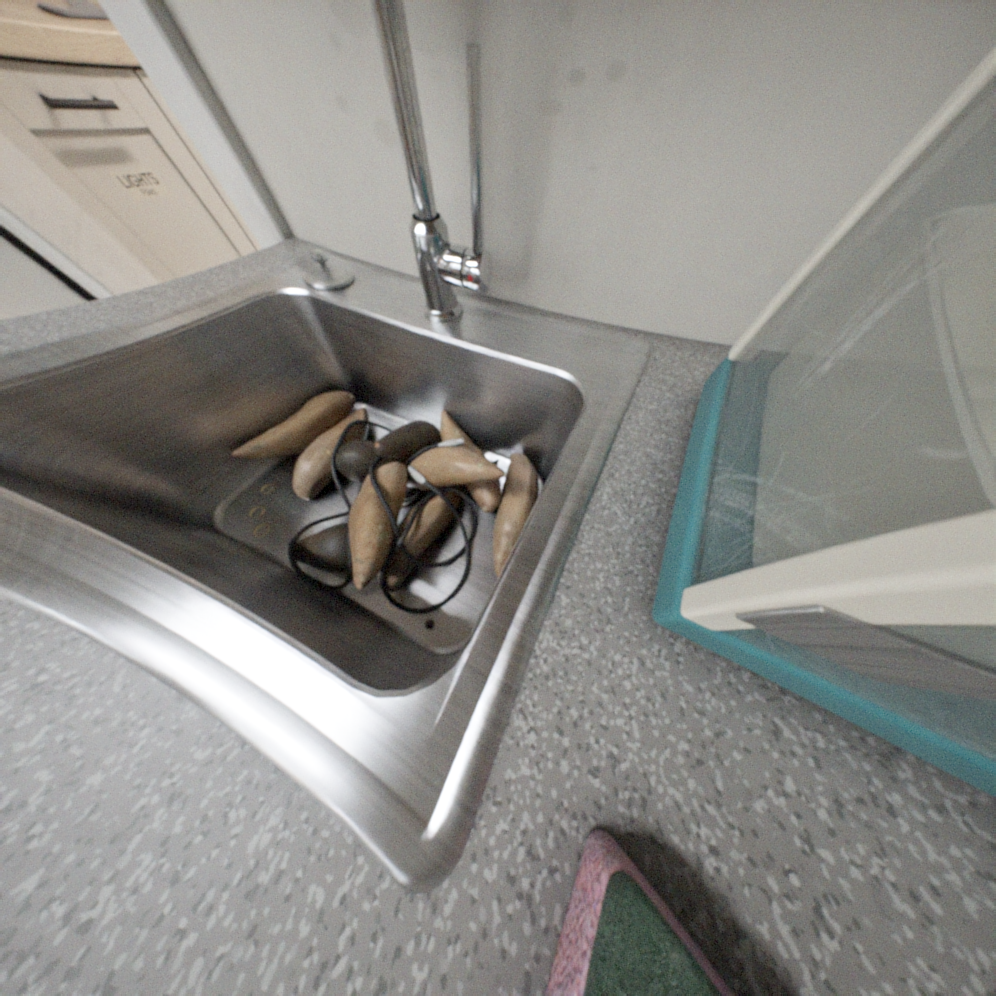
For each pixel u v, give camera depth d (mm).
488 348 324
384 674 188
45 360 297
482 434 439
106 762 151
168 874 133
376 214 386
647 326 336
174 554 225
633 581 186
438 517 351
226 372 375
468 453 327
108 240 960
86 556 200
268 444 404
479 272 294
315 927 124
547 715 150
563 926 120
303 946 123
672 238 278
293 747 144
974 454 93
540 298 363
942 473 96
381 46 229
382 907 125
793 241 257
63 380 297
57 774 151
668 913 116
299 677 160
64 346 307
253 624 174
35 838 142
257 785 142
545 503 215
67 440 307
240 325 373
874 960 124
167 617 178
